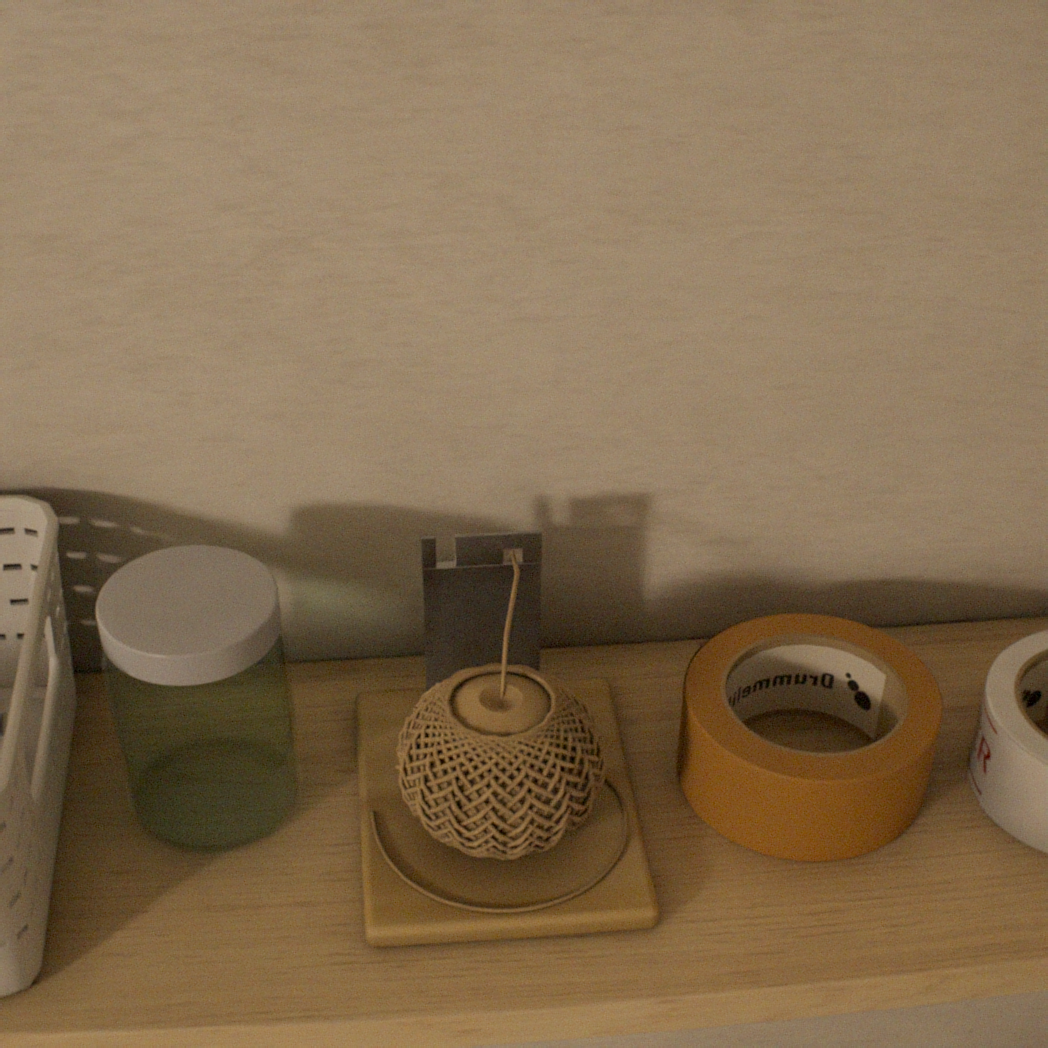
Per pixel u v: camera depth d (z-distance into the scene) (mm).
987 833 714
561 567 789
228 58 627
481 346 714
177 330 695
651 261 698
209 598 666
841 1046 1043
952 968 654
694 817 723
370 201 669
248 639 648
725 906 682
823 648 749
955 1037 1053
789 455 764
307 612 791
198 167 653
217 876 692
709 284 707
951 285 718
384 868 682
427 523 767
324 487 749
